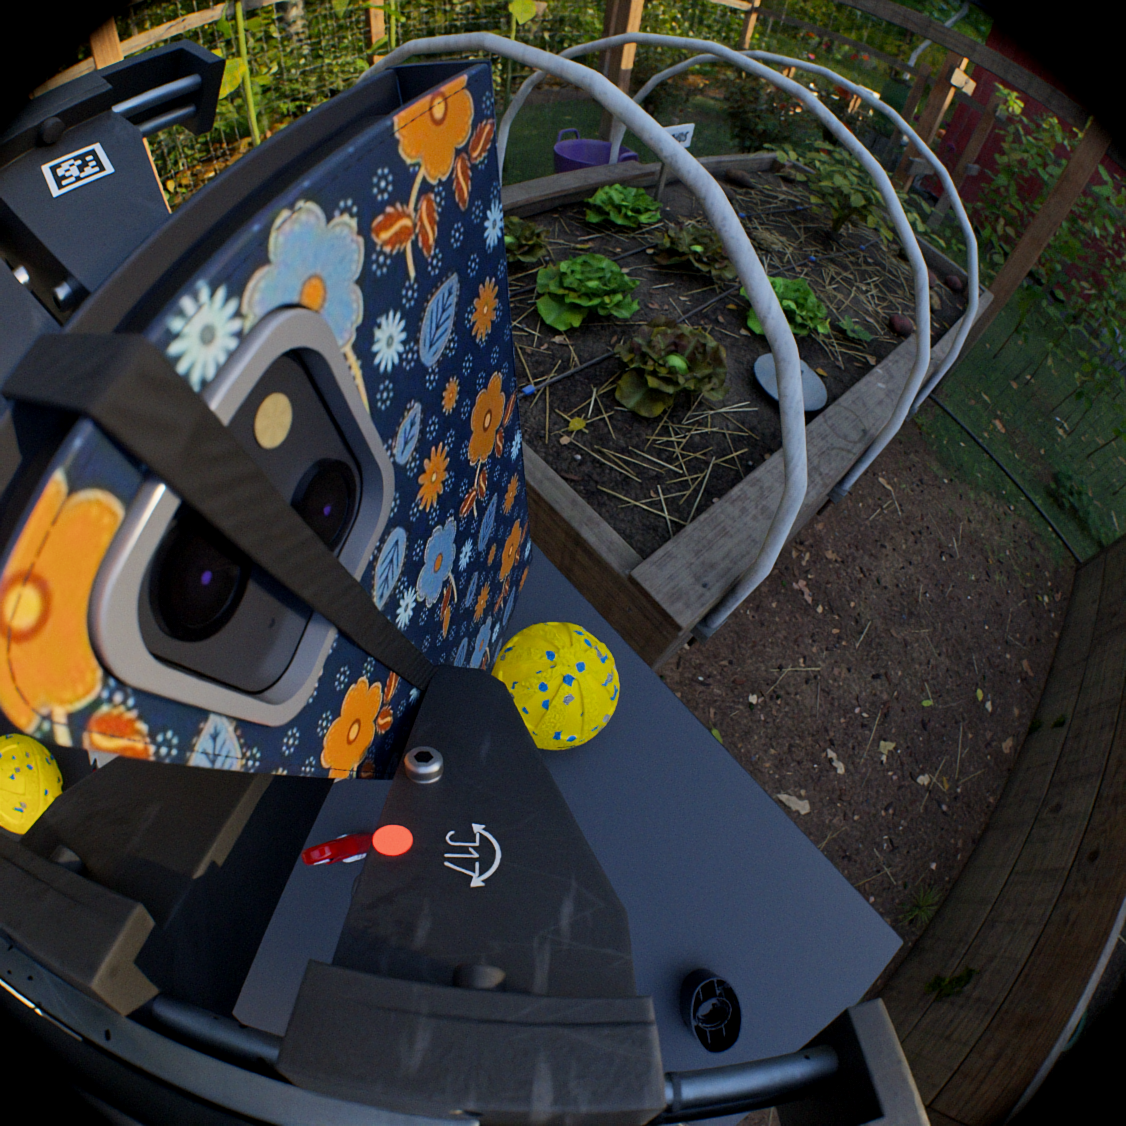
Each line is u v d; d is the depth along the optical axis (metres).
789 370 0.370
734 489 0.660
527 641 0.303
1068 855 0.641
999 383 1.885
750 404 0.847
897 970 0.831
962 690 1.172
